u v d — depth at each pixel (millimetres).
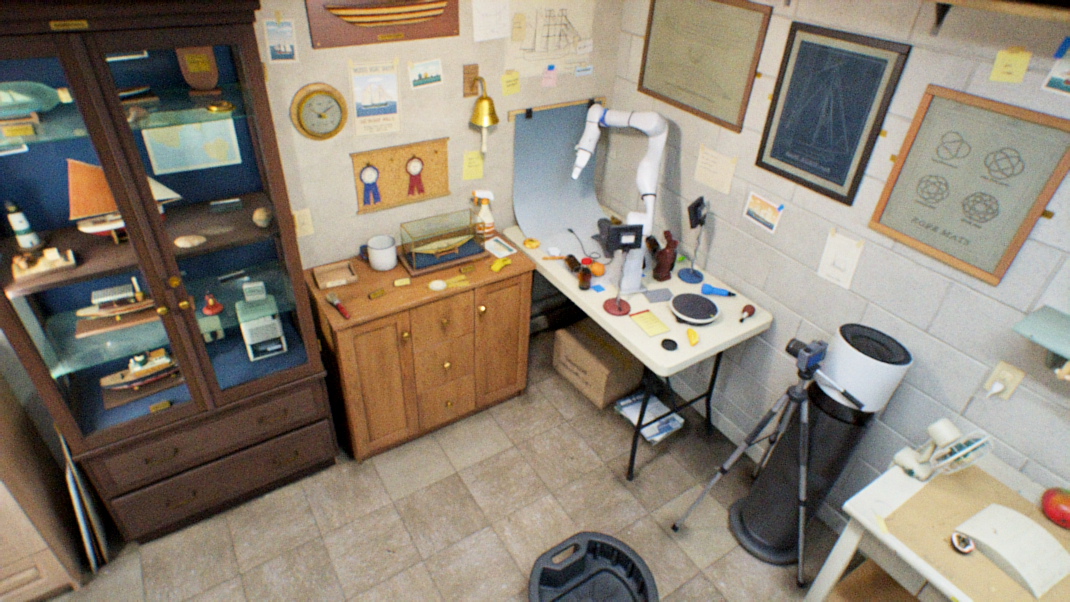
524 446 2786
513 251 2668
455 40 2350
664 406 2975
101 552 2265
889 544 1603
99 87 1469
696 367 2962
